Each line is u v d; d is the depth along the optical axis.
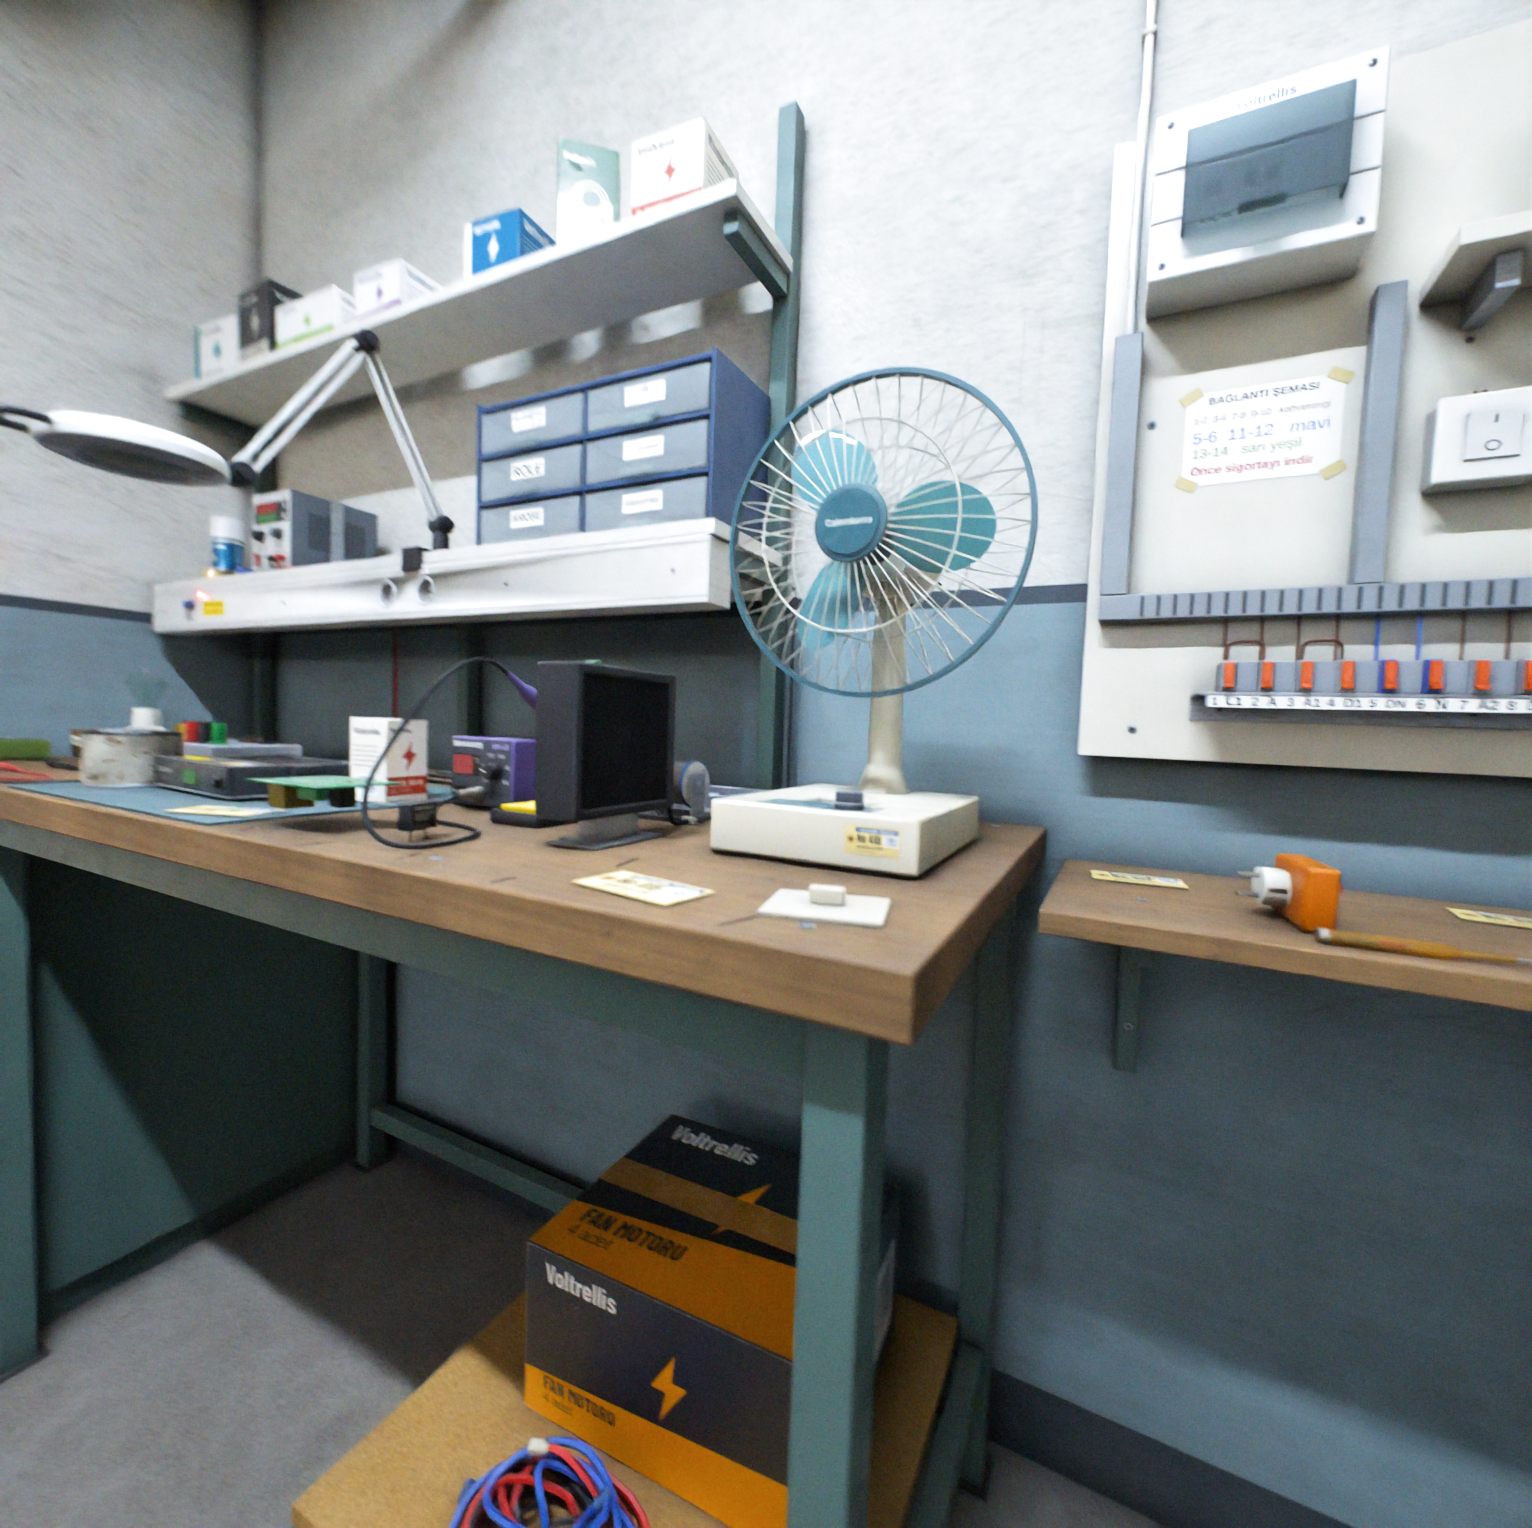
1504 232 0.585
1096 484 0.818
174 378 1.523
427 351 1.239
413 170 1.400
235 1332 1.072
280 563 1.286
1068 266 0.860
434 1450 0.714
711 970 0.387
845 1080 0.374
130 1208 1.144
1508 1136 0.703
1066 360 0.865
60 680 1.389
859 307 0.985
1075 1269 0.895
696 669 1.130
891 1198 0.844
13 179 1.293
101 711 1.447
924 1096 0.979
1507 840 0.696
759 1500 0.641
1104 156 0.839
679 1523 0.658
